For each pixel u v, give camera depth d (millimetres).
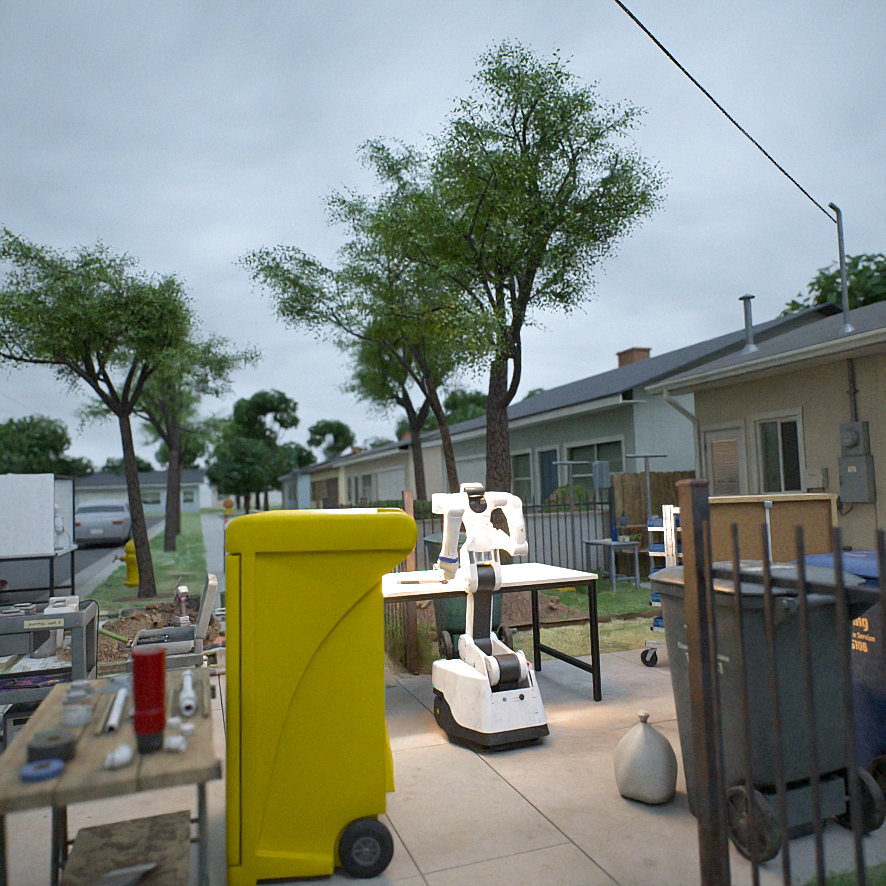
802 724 2635
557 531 10284
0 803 1526
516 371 8001
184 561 15469
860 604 2673
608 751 3694
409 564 5391
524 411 17139
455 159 6472
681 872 2529
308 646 2605
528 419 15592
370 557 2645
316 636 2610
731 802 2676
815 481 8135
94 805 3270
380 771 2618
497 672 3801
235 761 2542
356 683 2630
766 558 1970
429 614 7241
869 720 2979
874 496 7522
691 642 2273
